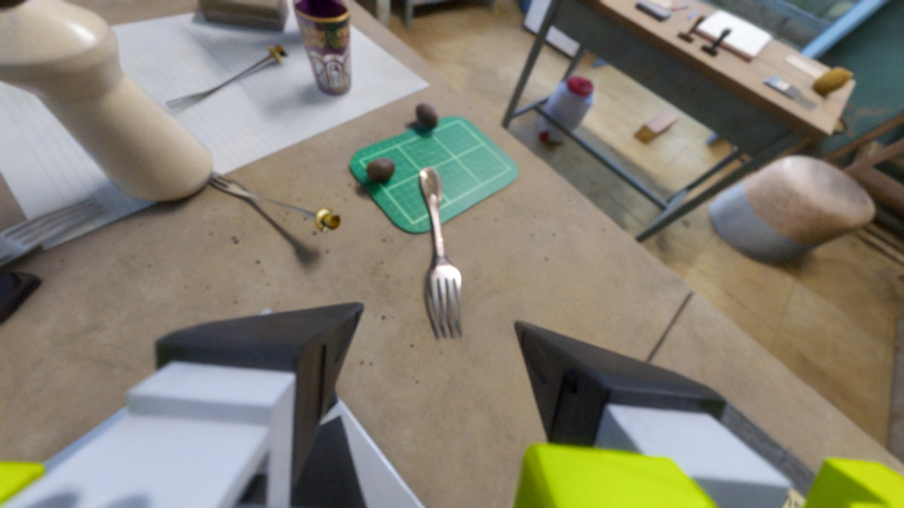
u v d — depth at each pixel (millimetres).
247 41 391
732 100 895
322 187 293
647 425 54
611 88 2266
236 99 333
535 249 300
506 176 343
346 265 255
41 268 213
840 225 1282
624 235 332
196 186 252
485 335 245
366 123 352
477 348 238
